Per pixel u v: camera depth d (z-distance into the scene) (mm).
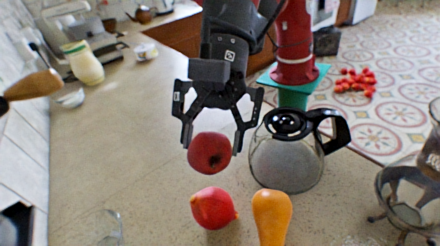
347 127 391
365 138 1597
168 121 653
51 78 220
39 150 580
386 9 3608
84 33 1298
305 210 377
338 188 398
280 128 366
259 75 2604
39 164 542
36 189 469
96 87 941
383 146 1516
